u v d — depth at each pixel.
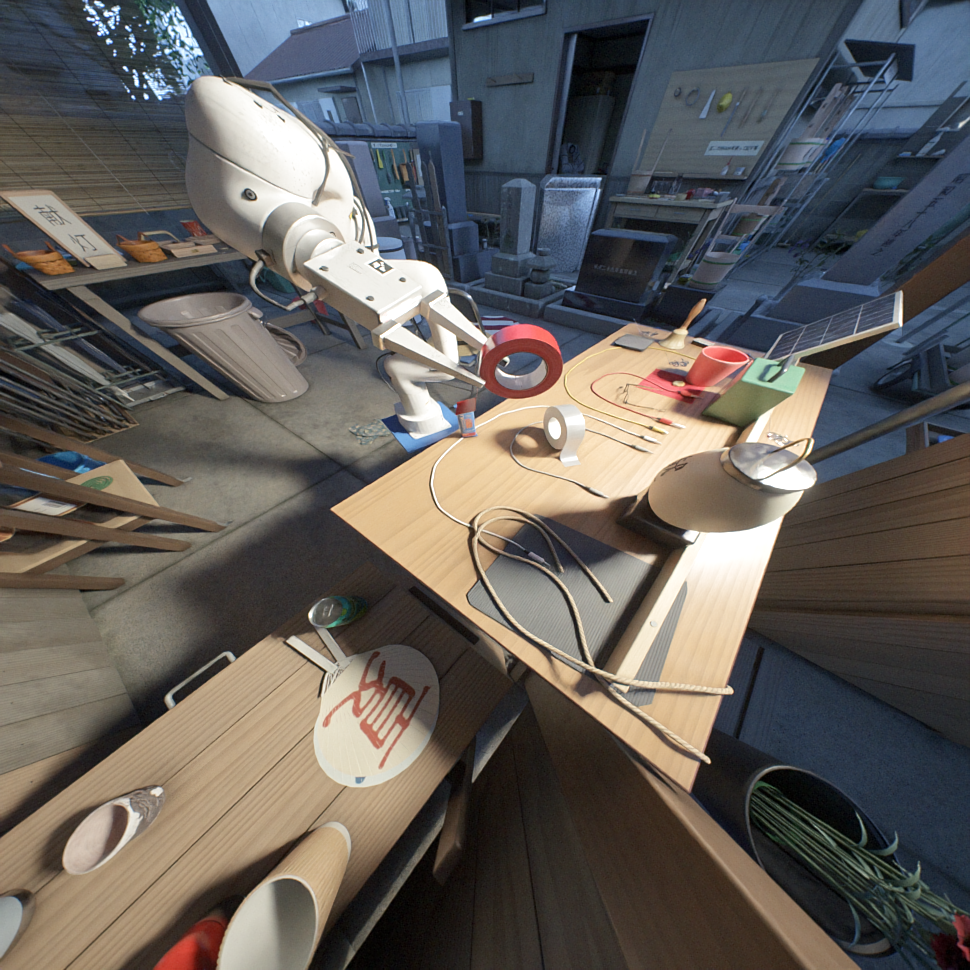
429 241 2.794
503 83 3.171
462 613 0.372
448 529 0.453
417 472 0.533
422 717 0.469
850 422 1.646
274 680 0.504
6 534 0.768
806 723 0.780
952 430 0.754
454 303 1.094
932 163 3.501
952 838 0.650
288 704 0.482
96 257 1.152
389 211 3.772
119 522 0.916
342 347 2.260
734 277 3.527
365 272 0.246
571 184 2.869
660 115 2.735
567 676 0.327
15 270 1.159
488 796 0.545
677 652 0.343
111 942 0.337
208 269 3.018
